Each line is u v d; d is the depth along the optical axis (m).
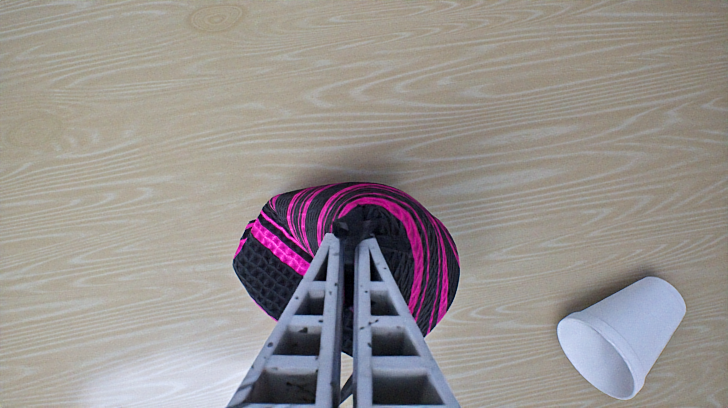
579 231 0.449
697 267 0.446
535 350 0.436
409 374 0.099
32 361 0.429
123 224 0.445
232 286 0.439
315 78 0.462
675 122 0.462
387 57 0.466
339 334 0.107
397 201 0.195
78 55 0.463
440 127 0.458
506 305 0.440
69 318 0.434
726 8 0.477
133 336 0.433
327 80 0.462
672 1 0.477
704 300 0.442
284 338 0.107
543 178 0.454
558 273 0.444
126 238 0.443
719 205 0.453
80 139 0.453
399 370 0.098
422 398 0.103
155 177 0.450
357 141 0.456
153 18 0.468
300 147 0.455
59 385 0.427
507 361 0.434
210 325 0.435
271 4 0.470
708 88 0.466
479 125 0.459
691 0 0.477
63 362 0.429
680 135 0.460
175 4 0.470
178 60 0.463
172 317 0.436
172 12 0.469
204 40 0.466
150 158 0.452
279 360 0.100
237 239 0.444
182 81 0.461
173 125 0.456
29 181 0.448
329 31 0.468
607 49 0.469
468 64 0.466
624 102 0.463
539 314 0.440
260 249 0.420
